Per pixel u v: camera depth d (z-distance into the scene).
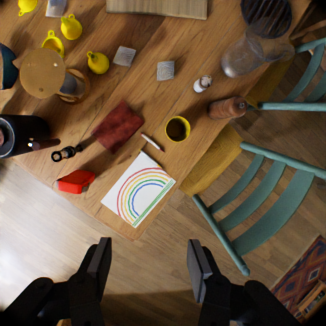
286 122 1.372
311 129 1.392
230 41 0.556
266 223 0.573
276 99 1.340
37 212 1.389
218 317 0.069
